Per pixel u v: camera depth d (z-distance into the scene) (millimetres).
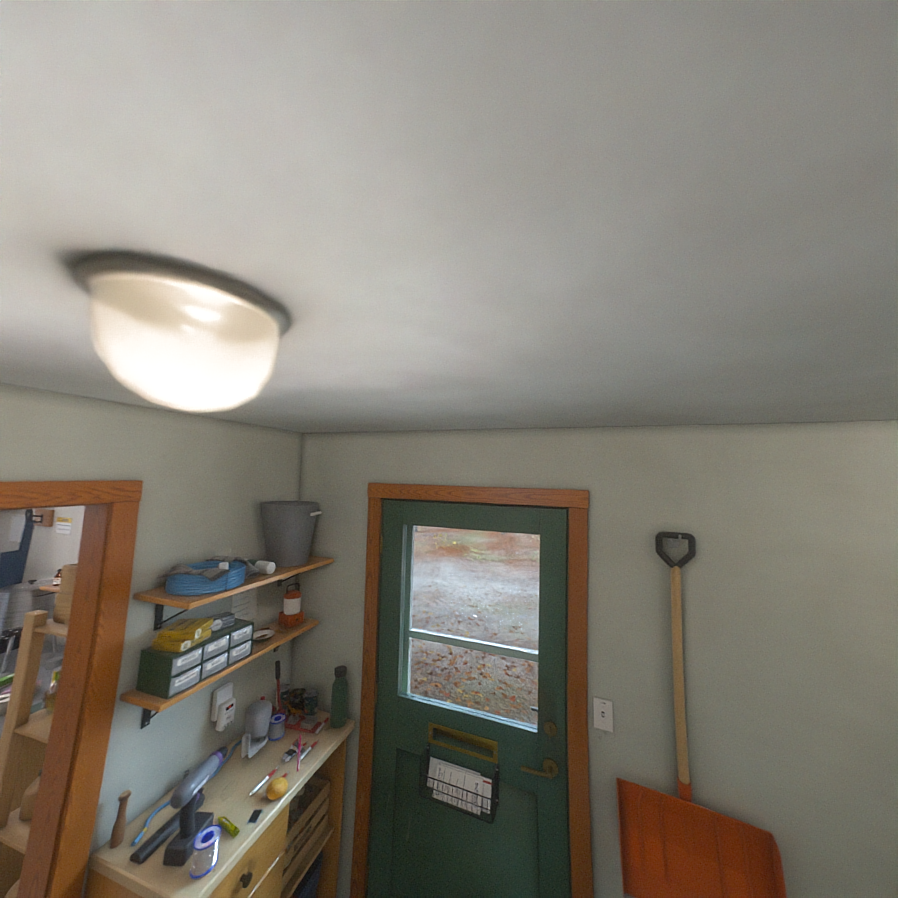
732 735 1345
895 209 313
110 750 1292
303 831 1669
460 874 1646
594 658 1512
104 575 1242
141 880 1184
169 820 1325
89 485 1198
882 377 772
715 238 340
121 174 289
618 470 1534
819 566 1295
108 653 1256
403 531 1863
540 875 1530
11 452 1065
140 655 1332
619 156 257
